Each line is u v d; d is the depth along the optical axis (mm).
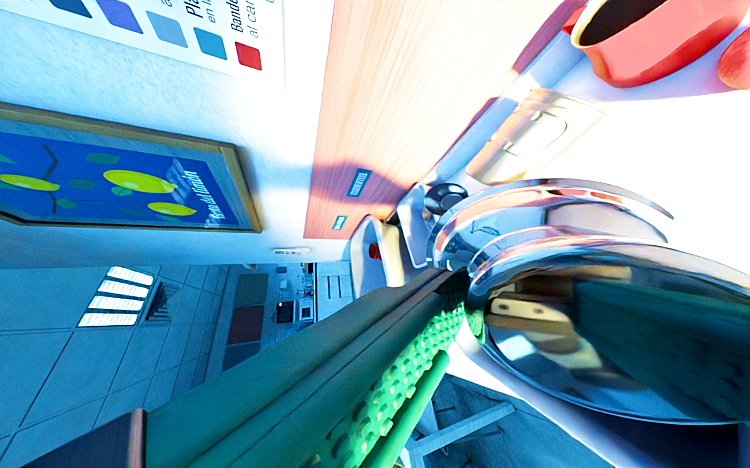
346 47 237
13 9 184
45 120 263
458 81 290
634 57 191
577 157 274
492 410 1154
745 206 170
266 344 3678
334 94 286
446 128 366
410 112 327
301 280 4542
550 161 303
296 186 483
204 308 3093
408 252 568
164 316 2120
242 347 3512
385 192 546
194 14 200
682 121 199
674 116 204
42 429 1114
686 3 150
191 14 200
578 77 276
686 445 144
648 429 155
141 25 203
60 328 1193
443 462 1710
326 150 382
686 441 146
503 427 1244
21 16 190
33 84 239
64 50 215
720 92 182
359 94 291
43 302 1096
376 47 241
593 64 217
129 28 204
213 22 207
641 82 217
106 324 1487
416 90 295
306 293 4269
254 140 348
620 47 185
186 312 2573
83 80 241
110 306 1514
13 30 197
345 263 4534
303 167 425
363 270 769
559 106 222
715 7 160
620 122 238
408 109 322
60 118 265
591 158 261
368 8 209
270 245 835
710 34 173
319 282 4086
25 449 1045
